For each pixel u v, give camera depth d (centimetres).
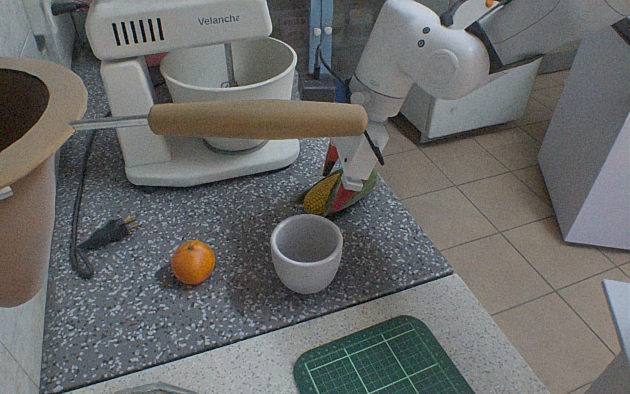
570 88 192.1
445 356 51.9
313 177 78.2
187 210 71.5
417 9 51.1
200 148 79.3
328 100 56.9
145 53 64.1
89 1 116.9
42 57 84.8
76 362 51.1
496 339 53.9
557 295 163.3
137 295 58.7
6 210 17.6
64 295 58.5
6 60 22.3
